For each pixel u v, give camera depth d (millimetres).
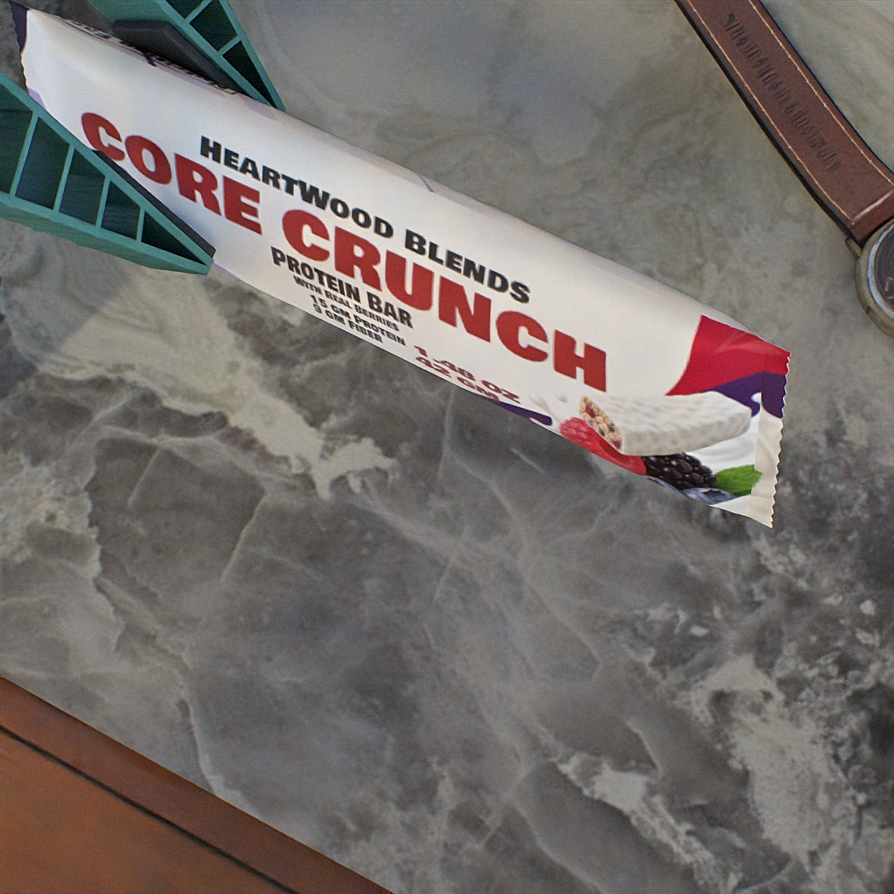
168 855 548
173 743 549
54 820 552
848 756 535
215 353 579
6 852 551
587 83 594
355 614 555
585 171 586
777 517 554
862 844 529
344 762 544
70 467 573
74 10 613
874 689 539
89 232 411
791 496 556
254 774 545
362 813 540
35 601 563
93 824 551
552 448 564
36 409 578
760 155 584
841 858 528
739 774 536
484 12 603
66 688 555
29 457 575
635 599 551
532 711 545
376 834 539
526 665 548
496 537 558
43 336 584
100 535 567
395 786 542
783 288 572
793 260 574
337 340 577
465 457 565
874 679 540
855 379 563
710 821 533
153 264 435
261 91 439
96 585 563
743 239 577
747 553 552
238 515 565
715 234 578
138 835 550
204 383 577
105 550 565
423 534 560
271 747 547
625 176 585
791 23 595
